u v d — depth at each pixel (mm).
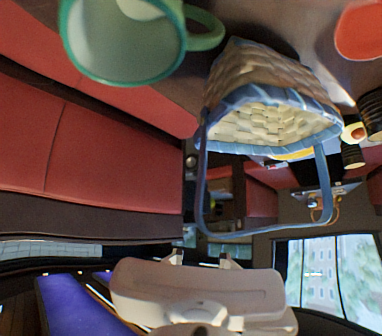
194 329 93
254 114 294
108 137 728
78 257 6041
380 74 215
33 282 3492
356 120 314
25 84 458
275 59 163
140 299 139
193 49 127
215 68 214
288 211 2783
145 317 144
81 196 600
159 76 138
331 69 216
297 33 172
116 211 740
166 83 292
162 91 312
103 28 129
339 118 160
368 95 246
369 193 1926
